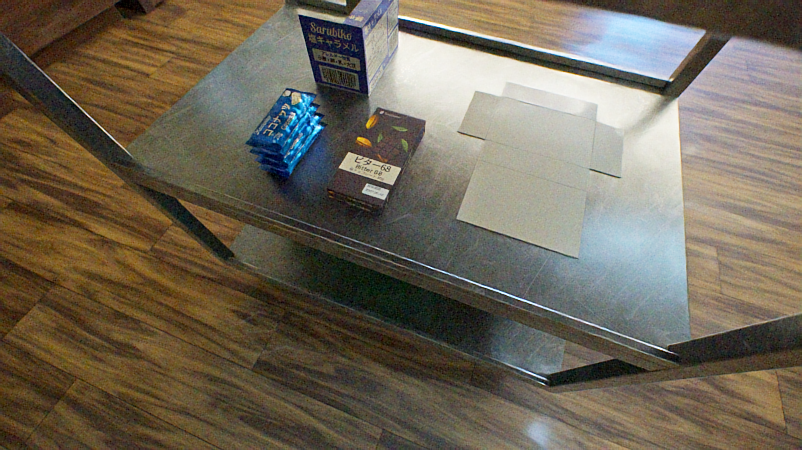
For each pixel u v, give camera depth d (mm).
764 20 95
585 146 473
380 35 489
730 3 94
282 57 561
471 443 694
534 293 362
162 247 901
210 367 754
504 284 366
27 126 1112
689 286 884
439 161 454
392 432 700
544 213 413
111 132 1108
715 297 870
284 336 792
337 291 682
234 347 777
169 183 406
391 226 400
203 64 1301
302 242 410
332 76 506
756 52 1443
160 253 892
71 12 1236
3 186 988
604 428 714
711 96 1285
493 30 1476
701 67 491
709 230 975
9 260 871
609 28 1509
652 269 380
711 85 1319
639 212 420
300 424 703
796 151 1147
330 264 712
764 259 931
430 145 468
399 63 561
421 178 438
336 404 723
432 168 447
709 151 1136
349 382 746
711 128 1194
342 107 503
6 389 721
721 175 1083
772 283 895
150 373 744
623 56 1402
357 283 692
